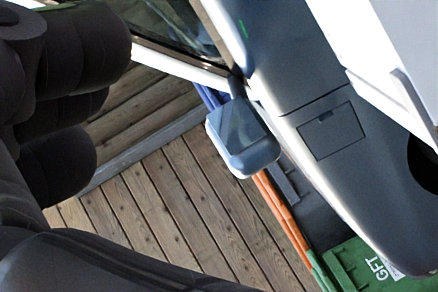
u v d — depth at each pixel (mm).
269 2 2521
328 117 2872
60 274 117
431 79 1414
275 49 2640
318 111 2861
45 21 169
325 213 5602
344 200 3197
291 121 2856
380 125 2981
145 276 118
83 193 6943
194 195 6745
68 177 213
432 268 3653
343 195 3175
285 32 2608
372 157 3085
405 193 3262
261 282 6397
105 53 175
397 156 3111
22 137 195
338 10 1609
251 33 2576
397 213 3338
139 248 6707
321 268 5442
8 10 168
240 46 2601
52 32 170
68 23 172
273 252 6449
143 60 2706
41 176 210
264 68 2677
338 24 1678
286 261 6408
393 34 1392
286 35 2617
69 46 171
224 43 2643
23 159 209
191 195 6751
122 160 6874
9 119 169
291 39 2632
